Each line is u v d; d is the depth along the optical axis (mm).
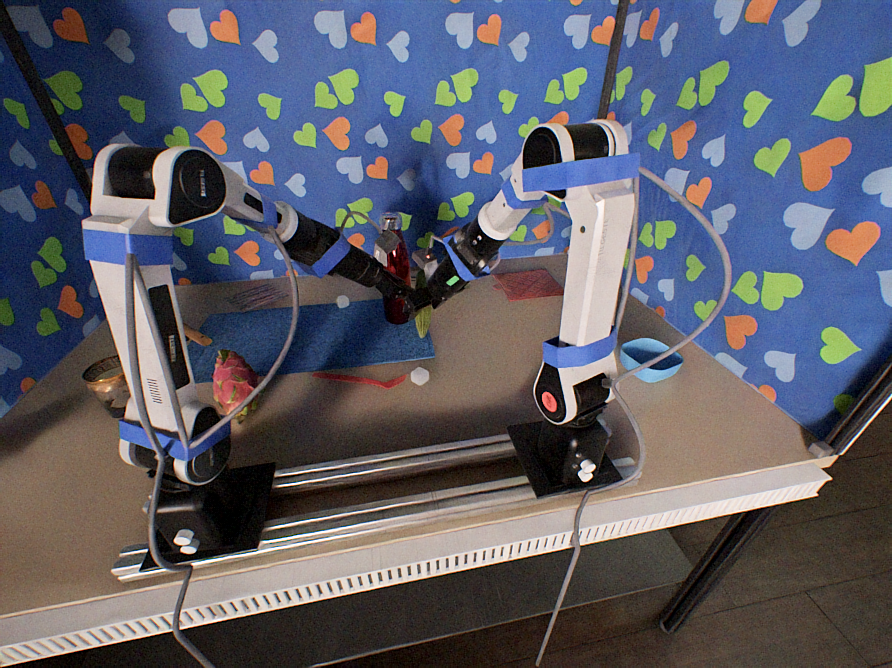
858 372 567
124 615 433
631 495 550
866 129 528
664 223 913
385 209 1124
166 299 364
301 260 585
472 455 576
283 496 546
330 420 677
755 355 724
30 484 574
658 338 882
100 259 329
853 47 532
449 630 829
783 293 661
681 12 801
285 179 1032
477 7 910
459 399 719
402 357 824
